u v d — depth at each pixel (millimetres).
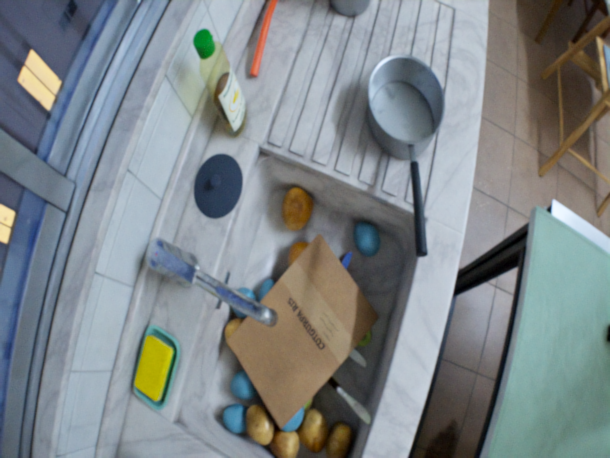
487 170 1543
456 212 659
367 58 755
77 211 511
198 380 745
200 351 718
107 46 532
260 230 904
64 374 470
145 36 560
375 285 839
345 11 773
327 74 758
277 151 740
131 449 642
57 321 487
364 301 774
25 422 437
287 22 802
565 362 528
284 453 718
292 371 741
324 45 775
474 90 707
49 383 467
